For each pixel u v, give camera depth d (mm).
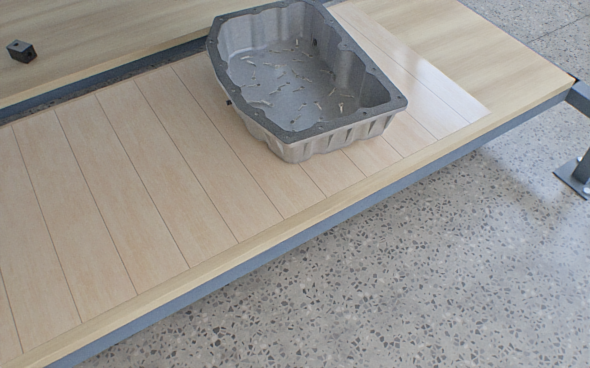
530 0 1652
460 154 966
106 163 883
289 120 941
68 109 974
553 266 1002
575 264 1005
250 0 1229
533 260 1012
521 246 1033
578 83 1063
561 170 1160
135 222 802
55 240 780
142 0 1232
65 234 787
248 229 794
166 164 882
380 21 1171
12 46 1058
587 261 1009
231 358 884
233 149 905
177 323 926
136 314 713
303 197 835
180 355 887
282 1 1055
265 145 911
